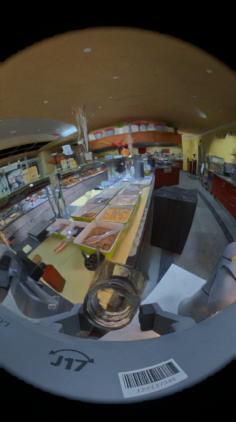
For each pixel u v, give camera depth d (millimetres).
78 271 591
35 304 122
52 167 6499
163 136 3047
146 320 50
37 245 832
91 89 1105
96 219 848
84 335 274
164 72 546
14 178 1545
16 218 1571
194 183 4600
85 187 3530
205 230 1816
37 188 799
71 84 830
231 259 162
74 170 1192
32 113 1257
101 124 3449
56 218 1200
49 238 905
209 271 1089
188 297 343
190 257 1412
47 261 669
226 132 1771
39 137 3435
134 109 2214
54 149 6337
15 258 199
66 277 555
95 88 1092
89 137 4079
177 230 1370
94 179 3957
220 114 1170
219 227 1761
